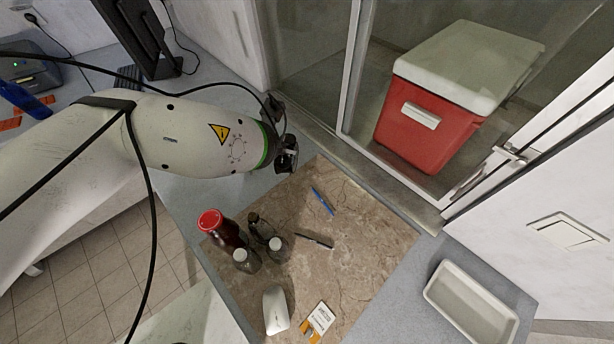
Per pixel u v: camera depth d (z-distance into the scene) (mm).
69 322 1253
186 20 1281
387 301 578
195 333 613
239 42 959
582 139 333
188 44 1376
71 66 1211
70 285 1362
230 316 637
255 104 1042
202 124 233
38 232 208
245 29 859
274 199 745
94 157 237
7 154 204
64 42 1226
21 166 202
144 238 1538
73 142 227
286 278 603
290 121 966
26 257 206
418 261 637
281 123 968
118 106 239
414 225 701
